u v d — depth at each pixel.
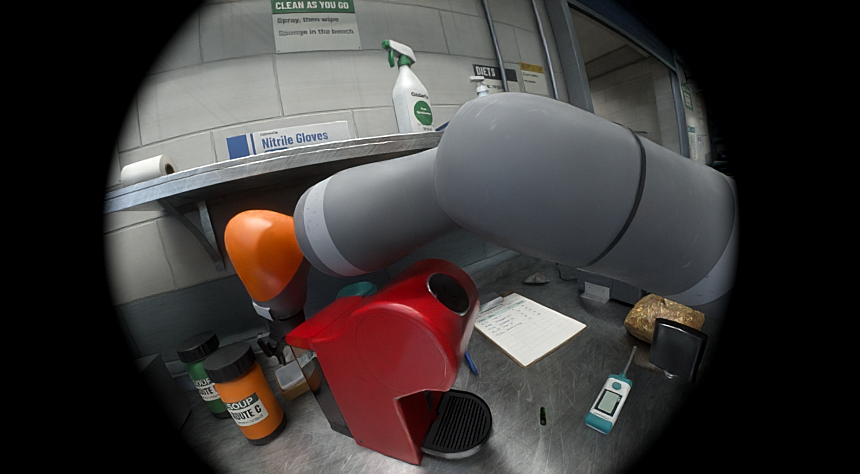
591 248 0.132
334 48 0.625
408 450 0.299
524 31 0.932
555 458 0.268
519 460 0.281
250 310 0.598
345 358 0.291
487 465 0.286
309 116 0.622
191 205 0.516
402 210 0.248
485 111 0.135
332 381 0.320
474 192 0.140
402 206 0.248
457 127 0.150
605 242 0.128
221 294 0.563
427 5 0.731
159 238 0.485
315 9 0.585
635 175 0.113
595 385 0.368
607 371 0.388
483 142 0.131
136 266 0.459
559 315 0.603
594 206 0.118
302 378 0.493
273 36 0.551
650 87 2.381
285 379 0.516
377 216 0.235
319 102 0.629
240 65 0.527
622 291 0.571
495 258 0.943
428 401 0.349
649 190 0.115
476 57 0.833
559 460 0.263
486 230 0.150
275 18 0.543
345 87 0.654
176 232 0.504
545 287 0.785
